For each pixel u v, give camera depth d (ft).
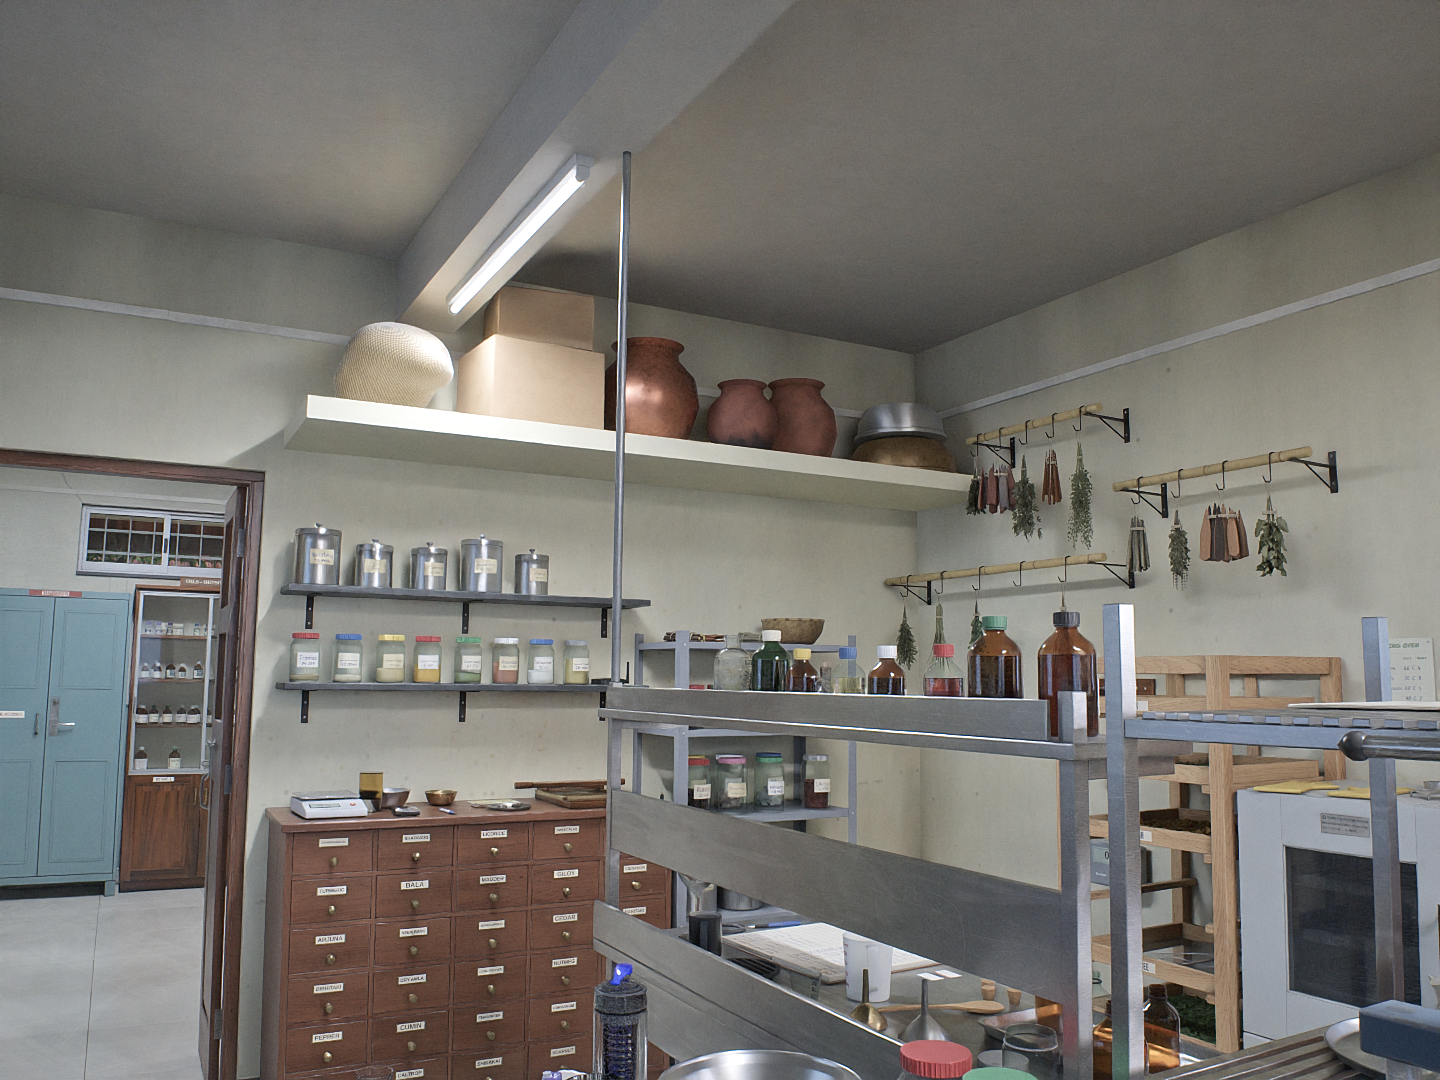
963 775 15.482
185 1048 13.370
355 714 12.549
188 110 9.682
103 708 22.575
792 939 7.889
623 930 7.620
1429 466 10.094
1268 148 10.216
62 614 22.389
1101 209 11.679
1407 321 10.357
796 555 15.668
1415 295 10.300
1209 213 11.713
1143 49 8.634
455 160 10.704
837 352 16.395
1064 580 14.071
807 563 15.743
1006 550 15.041
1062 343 14.369
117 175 10.959
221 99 9.500
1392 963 4.656
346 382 11.752
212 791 13.238
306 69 9.034
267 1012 11.301
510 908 11.780
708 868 6.765
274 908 11.214
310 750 12.271
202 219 12.079
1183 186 11.077
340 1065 10.778
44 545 23.649
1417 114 9.484
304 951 10.739
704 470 13.608
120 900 21.913
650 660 14.406
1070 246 12.712
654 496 14.684
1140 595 12.991
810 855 5.805
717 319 15.448
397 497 13.043
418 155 10.596
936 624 14.984
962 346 16.125
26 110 9.617
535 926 11.890
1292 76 8.952
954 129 10.011
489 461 13.136
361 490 12.848
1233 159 10.460
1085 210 11.714
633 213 11.948
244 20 8.319
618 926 7.697
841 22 8.363
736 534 15.230
